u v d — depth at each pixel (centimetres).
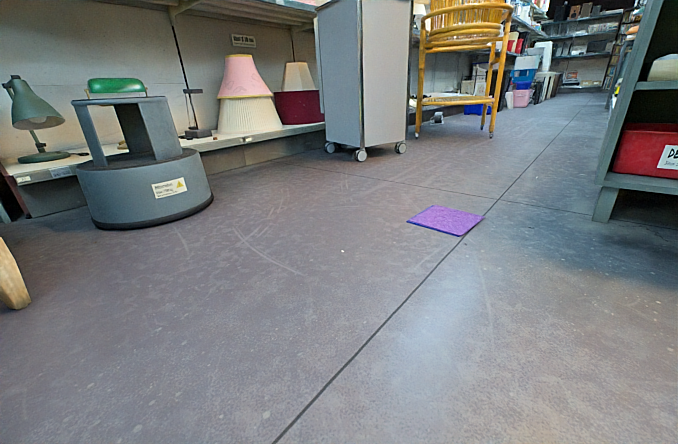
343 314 60.0
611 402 41.3
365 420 40.7
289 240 91.1
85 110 94.3
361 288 67.6
